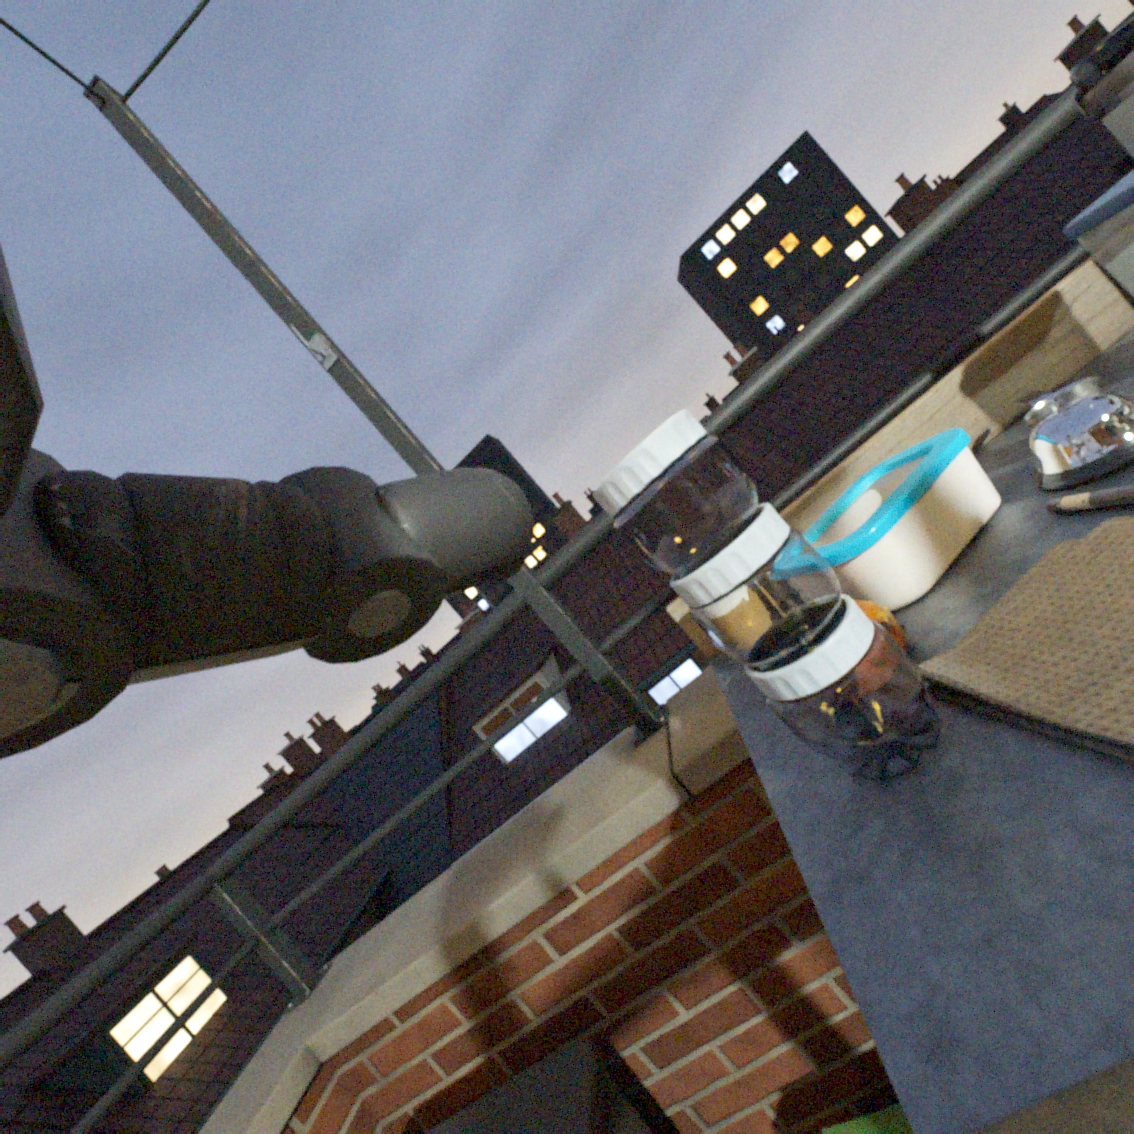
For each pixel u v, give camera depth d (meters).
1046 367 0.541
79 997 0.806
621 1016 0.774
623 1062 0.785
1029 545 0.350
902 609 0.403
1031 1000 0.158
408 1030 0.839
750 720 0.434
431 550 0.063
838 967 0.711
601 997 0.775
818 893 0.245
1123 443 0.343
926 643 0.344
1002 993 0.164
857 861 0.244
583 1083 0.557
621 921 0.752
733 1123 0.770
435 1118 0.856
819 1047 0.732
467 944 0.769
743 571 0.254
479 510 0.068
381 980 0.826
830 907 0.234
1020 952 0.169
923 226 0.710
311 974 1.081
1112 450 0.346
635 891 0.742
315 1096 0.832
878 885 0.226
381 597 0.058
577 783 0.918
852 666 0.253
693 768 0.677
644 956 0.754
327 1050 0.839
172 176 0.859
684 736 0.748
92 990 0.826
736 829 0.706
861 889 0.230
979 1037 0.159
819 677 0.255
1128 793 0.185
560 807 0.880
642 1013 0.768
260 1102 0.777
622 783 0.772
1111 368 0.486
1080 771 0.203
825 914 0.233
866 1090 0.730
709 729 0.707
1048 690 0.231
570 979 0.779
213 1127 0.832
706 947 0.737
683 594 0.282
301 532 0.051
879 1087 0.726
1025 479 0.431
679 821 0.717
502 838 0.970
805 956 0.716
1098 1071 0.137
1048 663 0.244
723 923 0.728
